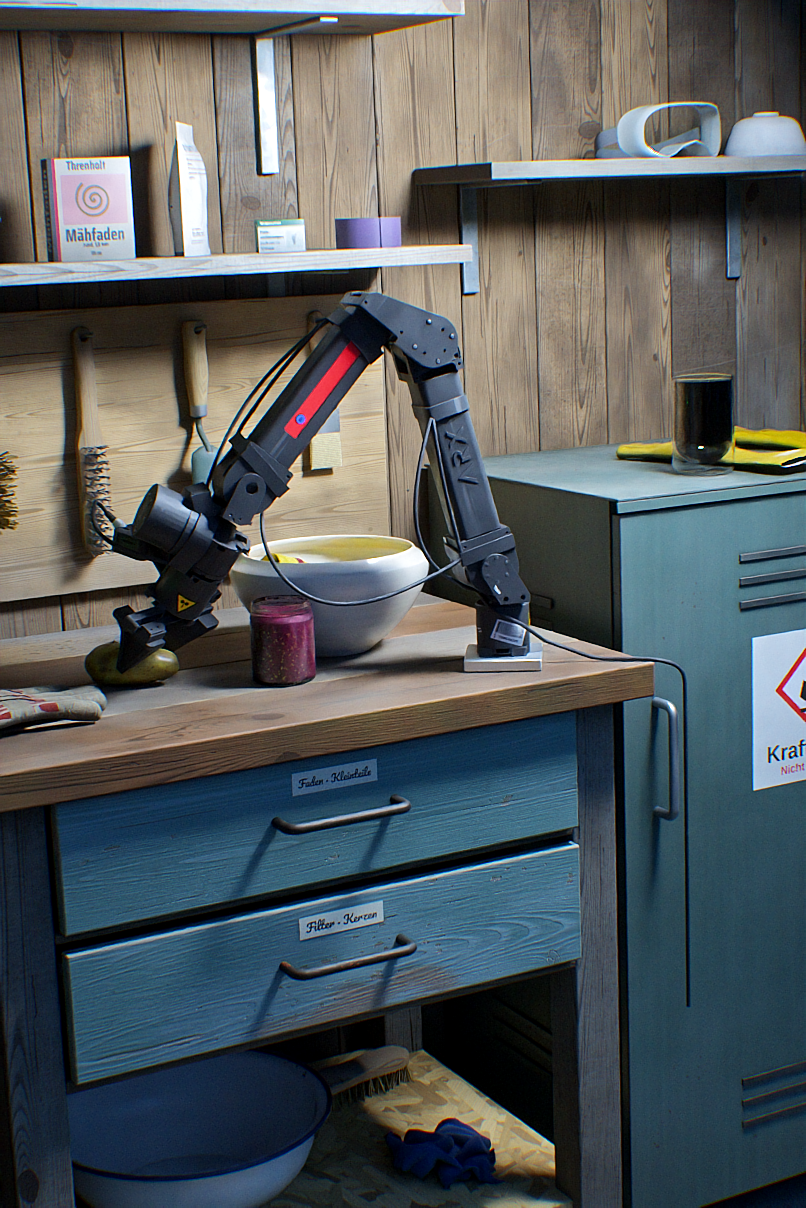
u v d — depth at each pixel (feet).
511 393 9.098
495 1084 9.076
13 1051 6.349
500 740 7.001
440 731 6.795
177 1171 7.990
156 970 6.480
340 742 6.609
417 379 6.876
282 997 6.729
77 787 6.174
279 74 8.299
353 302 6.809
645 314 9.392
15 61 7.752
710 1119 8.289
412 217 8.708
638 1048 8.039
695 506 7.751
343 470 8.658
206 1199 7.265
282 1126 8.059
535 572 8.181
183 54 8.081
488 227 8.902
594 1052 7.512
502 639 7.150
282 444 6.779
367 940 6.860
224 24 7.802
